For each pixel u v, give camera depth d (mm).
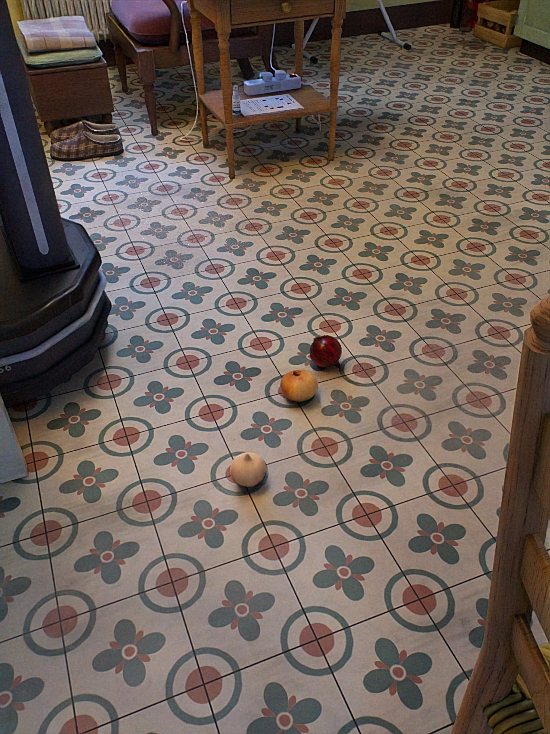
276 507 1368
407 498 1382
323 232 2222
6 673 1120
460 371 1682
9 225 1492
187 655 1137
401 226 2246
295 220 2287
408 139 2801
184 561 1275
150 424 1553
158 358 1735
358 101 3147
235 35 3064
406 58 3628
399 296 1935
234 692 1090
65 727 1054
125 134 2875
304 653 1137
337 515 1351
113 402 1611
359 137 2824
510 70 3445
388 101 3141
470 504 1369
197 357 1736
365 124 2932
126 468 1452
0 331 1422
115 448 1497
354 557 1277
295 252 2128
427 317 1856
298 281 2001
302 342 1778
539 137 2792
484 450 1480
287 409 1585
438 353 1737
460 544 1297
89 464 1462
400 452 1478
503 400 1601
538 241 2159
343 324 1837
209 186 2491
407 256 2101
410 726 1049
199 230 2242
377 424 1544
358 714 1063
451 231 2216
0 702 1085
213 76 3444
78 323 1565
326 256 2107
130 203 2394
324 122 2956
